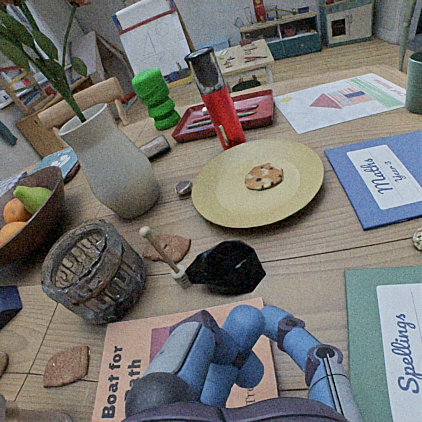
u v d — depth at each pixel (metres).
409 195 0.312
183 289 0.330
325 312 0.257
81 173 0.688
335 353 0.114
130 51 1.970
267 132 0.526
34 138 2.291
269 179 0.403
